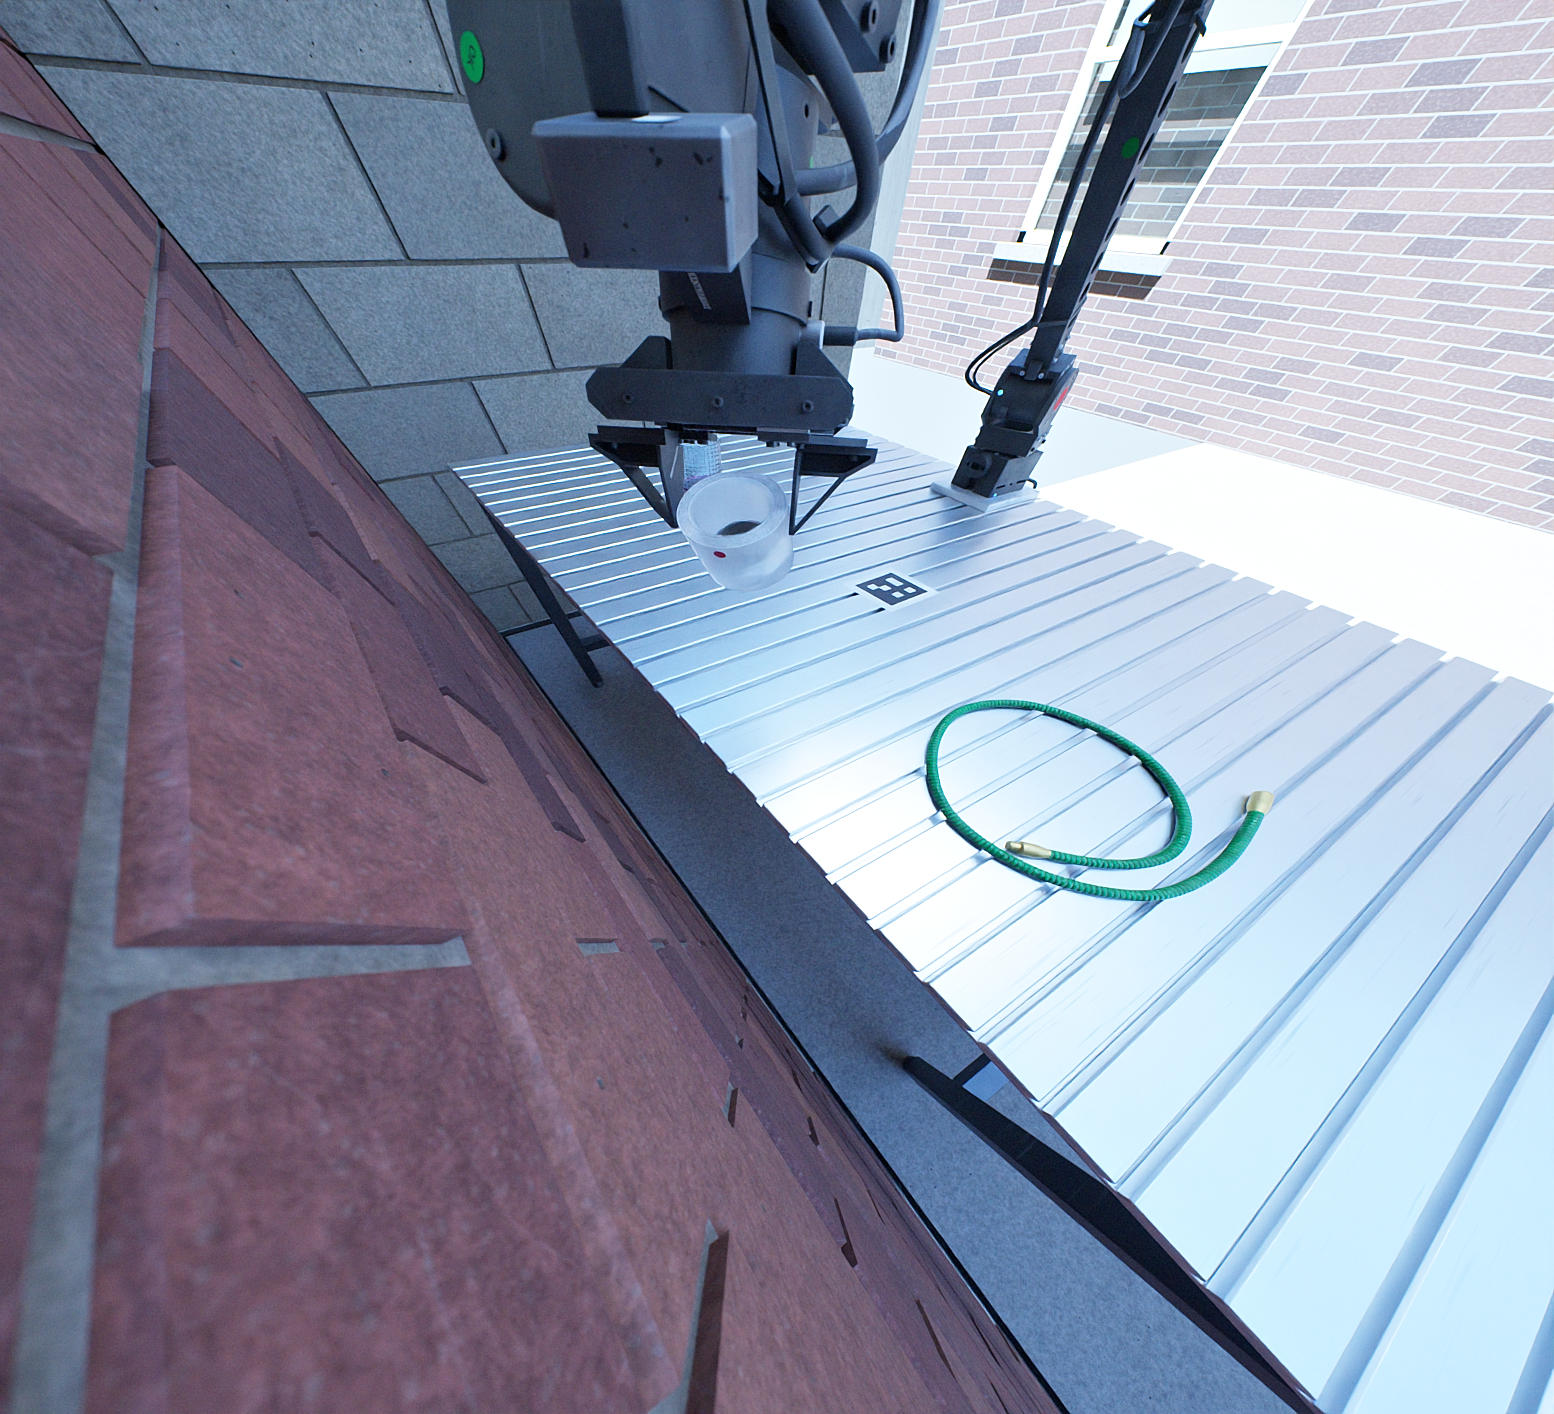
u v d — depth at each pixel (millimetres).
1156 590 577
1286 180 2301
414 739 172
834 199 1050
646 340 192
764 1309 114
